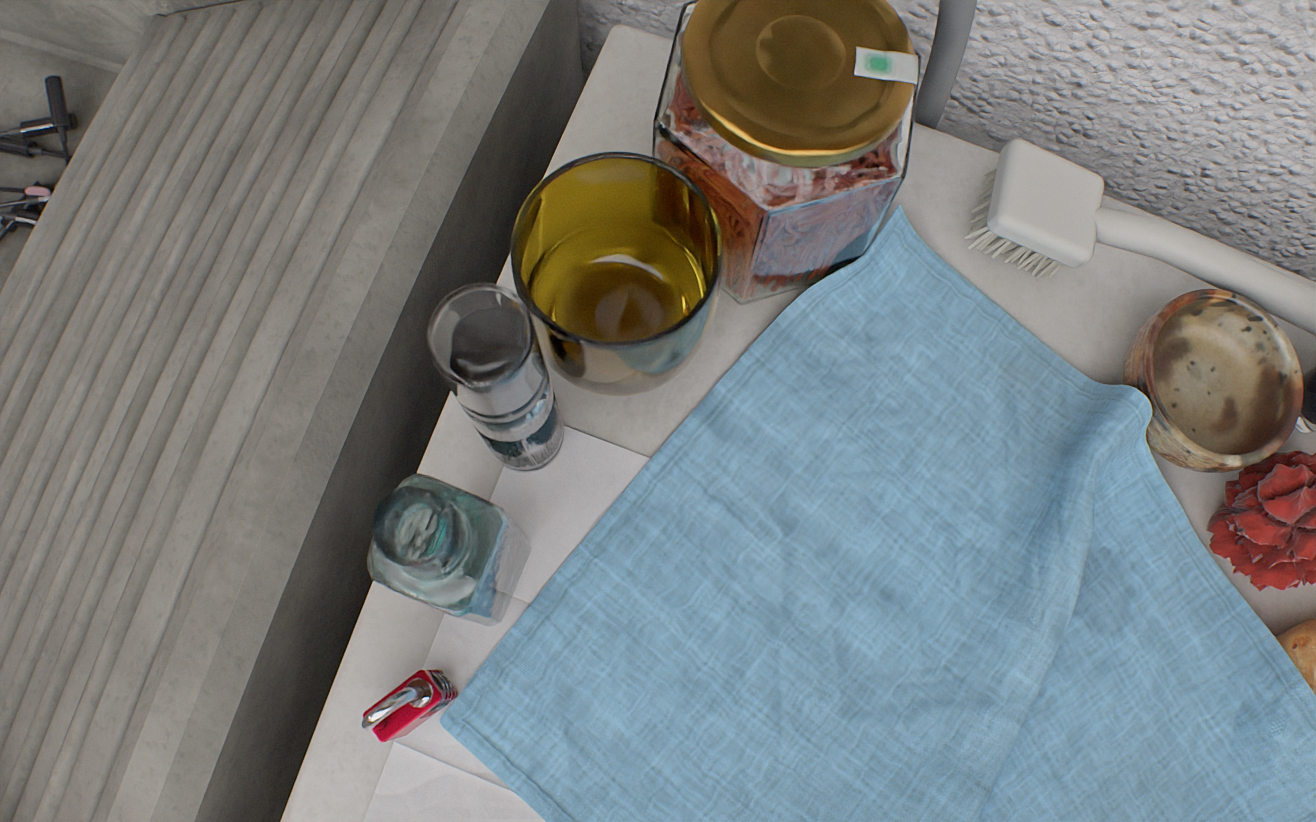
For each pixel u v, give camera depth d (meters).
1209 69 0.443
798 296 0.435
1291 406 0.398
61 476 0.489
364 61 0.498
